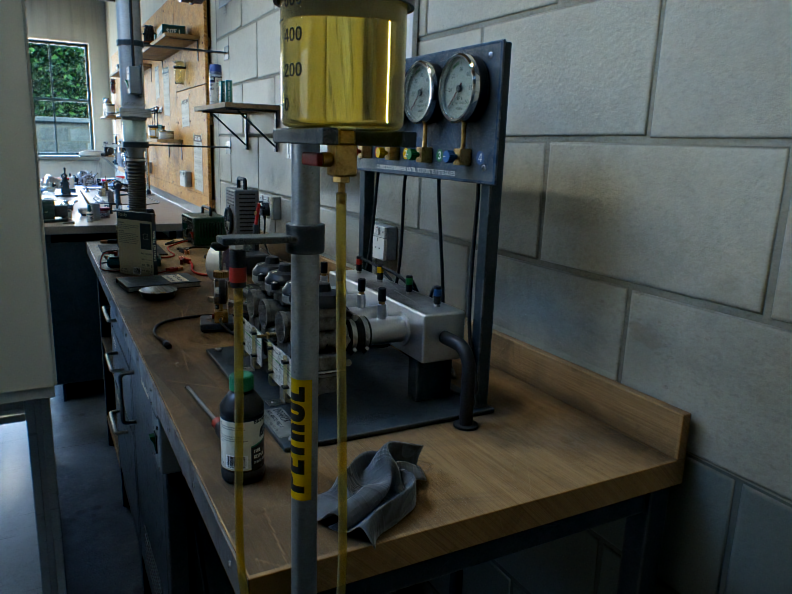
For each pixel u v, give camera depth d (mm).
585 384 1106
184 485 1371
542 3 1175
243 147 2939
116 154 7009
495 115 984
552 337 1217
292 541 639
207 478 857
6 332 1290
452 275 1502
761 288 854
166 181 4573
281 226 2550
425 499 825
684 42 926
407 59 1200
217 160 3376
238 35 2875
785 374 834
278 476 869
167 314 1646
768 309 851
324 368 1032
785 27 802
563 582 1243
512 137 1281
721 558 937
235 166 3080
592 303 1121
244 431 825
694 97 918
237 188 2356
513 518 821
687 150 936
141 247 2062
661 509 968
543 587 1297
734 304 889
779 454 849
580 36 1099
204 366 1278
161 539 1487
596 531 1153
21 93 1220
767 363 854
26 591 1617
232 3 2919
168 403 1094
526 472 903
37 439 1375
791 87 800
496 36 1296
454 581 1098
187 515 1407
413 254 1654
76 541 2215
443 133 1113
